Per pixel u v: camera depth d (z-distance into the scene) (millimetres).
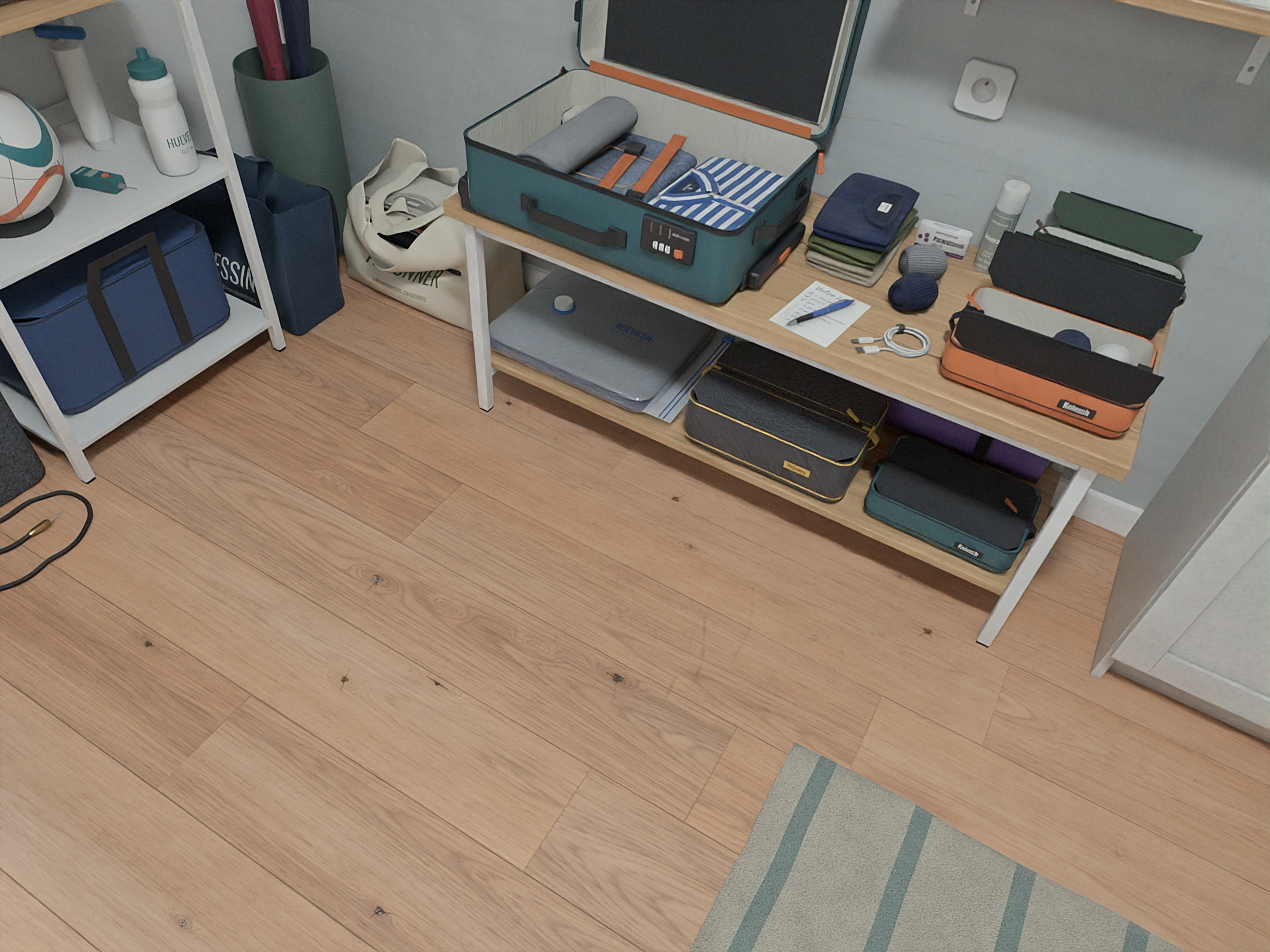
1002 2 1389
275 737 1426
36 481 1742
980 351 1284
